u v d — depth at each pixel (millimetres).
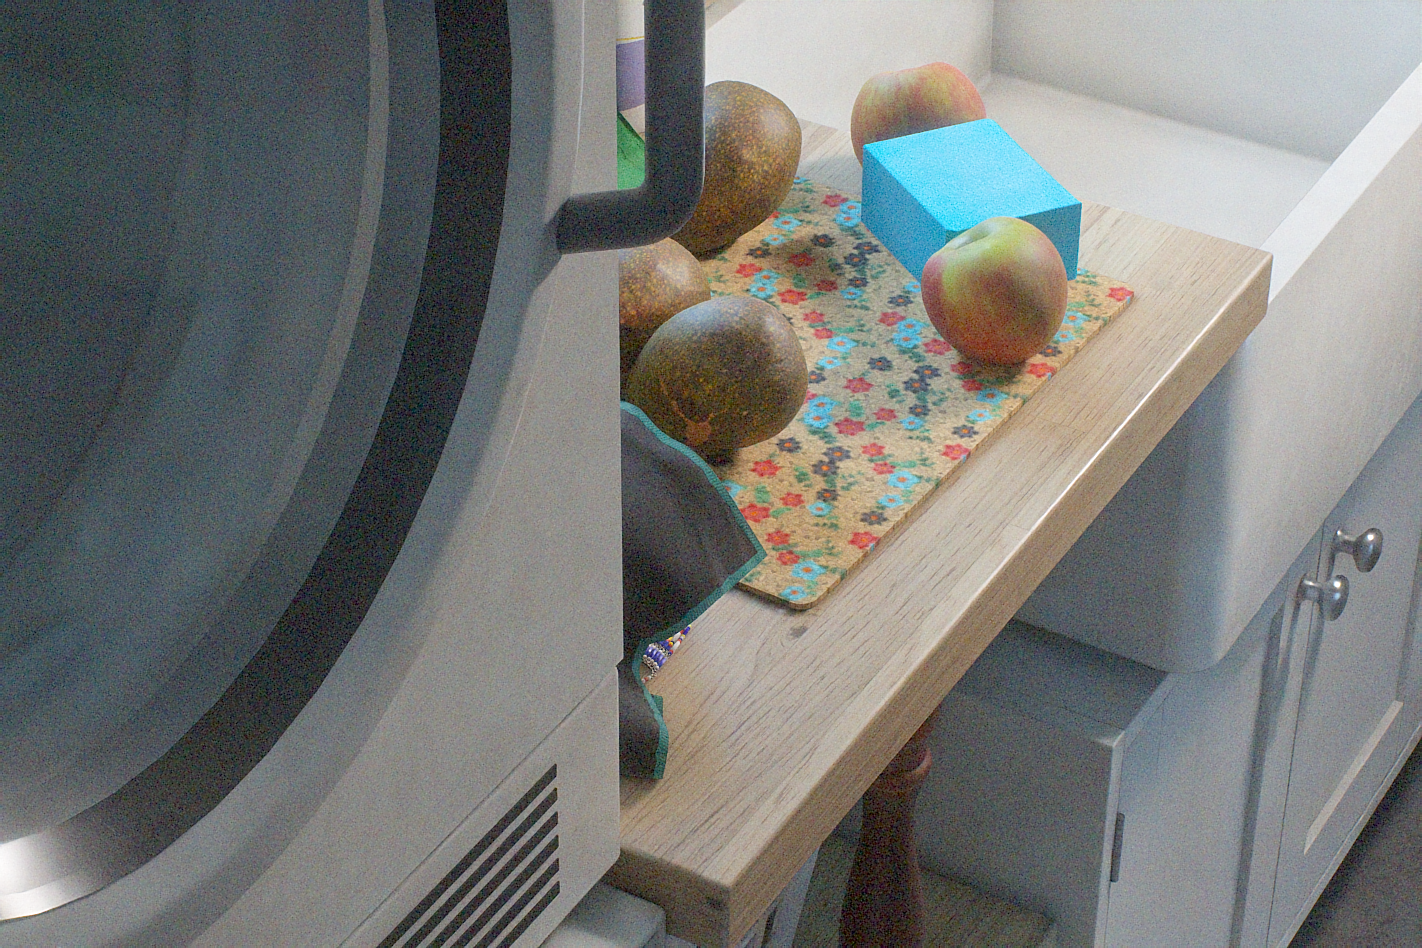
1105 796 1928
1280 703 2224
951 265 1627
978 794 1981
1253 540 1915
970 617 1505
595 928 1351
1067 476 1585
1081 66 2433
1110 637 1936
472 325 1038
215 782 987
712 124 1720
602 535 1252
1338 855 2515
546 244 1049
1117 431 1618
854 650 1472
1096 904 1975
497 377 1049
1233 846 2259
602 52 1141
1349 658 2396
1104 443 1609
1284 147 2377
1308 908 2478
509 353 1049
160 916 963
